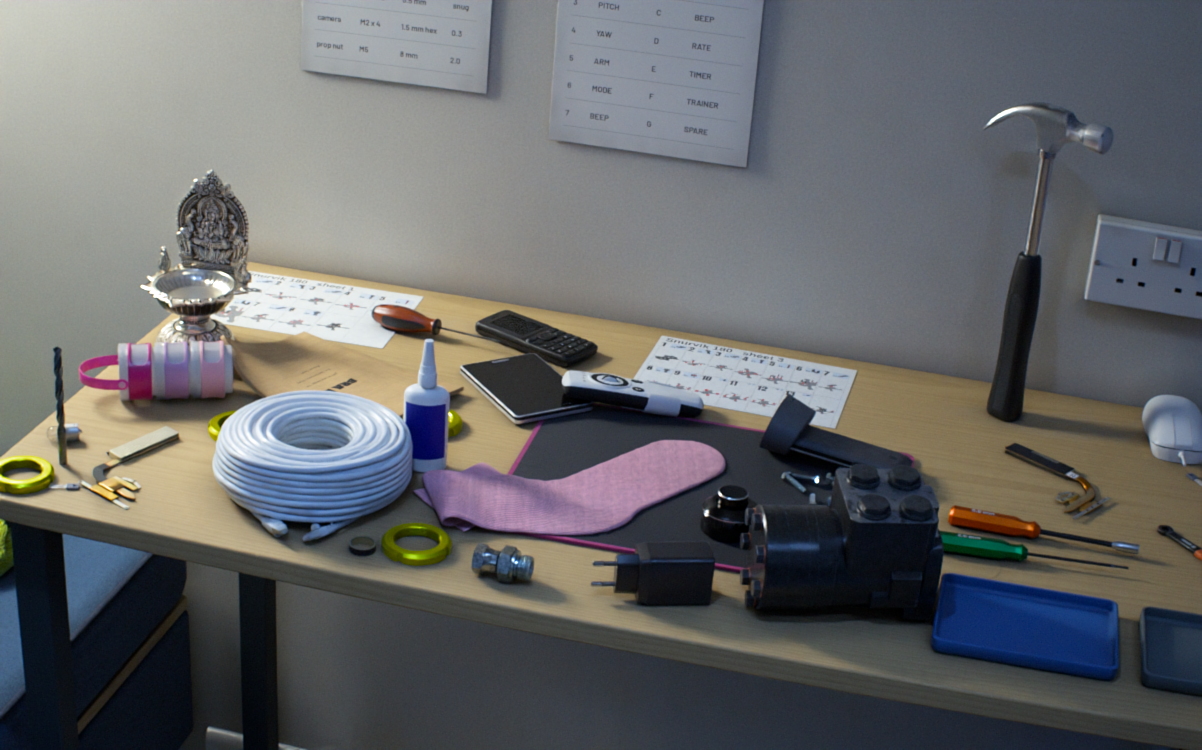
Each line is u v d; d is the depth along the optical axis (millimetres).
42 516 1527
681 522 1582
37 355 2196
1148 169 1787
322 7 1931
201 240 1849
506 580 1471
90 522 1516
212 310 1802
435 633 2206
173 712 2252
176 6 1975
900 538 1413
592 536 1549
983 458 1745
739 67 1848
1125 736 1357
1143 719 1350
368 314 1956
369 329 1919
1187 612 1473
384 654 2237
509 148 1945
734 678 2129
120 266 2118
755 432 1755
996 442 1780
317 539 1516
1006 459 1747
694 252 1940
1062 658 1419
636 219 1941
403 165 1982
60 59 2034
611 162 1924
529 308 2004
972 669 1403
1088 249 1834
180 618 2239
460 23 1901
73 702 1683
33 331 2184
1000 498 1671
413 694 2250
